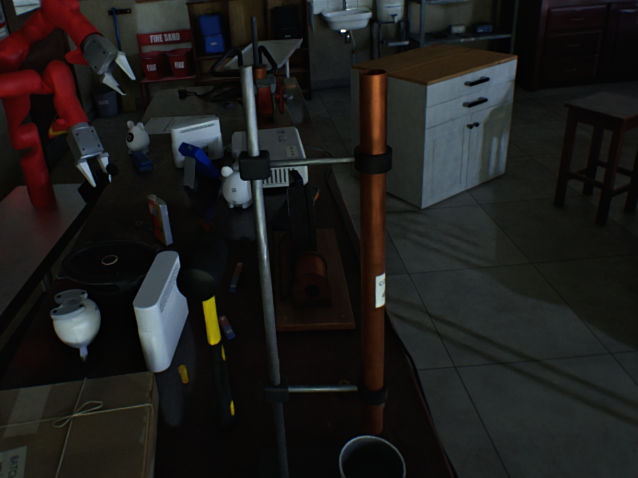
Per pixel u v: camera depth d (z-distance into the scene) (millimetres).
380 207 505
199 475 740
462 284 2419
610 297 2234
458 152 3087
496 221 2879
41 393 825
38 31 1506
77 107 1470
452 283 2433
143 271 1077
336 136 4283
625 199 2947
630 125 2556
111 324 1060
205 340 991
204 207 1486
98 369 949
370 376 590
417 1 4912
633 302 2189
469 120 3049
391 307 2324
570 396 1803
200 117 2240
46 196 2038
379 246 522
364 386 602
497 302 2284
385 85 460
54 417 780
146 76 5316
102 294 1101
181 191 1597
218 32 5152
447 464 720
